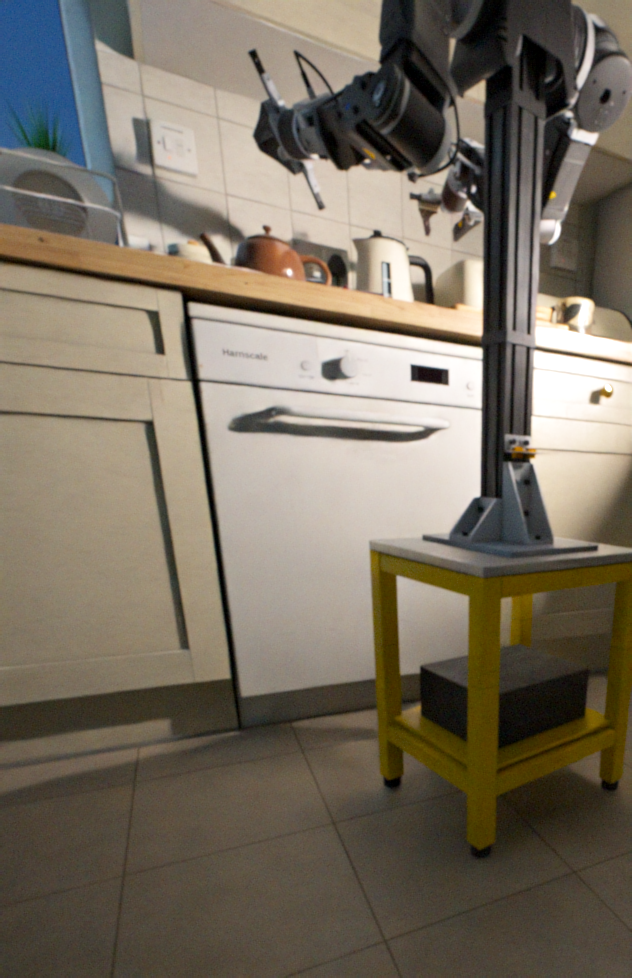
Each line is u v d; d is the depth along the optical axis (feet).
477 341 4.324
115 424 3.354
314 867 2.963
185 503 3.619
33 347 3.071
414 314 3.878
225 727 4.346
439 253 5.653
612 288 6.183
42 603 3.431
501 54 2.406
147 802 3.447
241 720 4.424
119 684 3.733
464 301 4.913
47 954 2.381
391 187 5.288
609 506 5.282
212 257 3.924
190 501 3.629
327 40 3.945
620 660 3.490
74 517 3.387
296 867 2.957
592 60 2.735
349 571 4.228
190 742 4.190
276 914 2.646
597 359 4.793
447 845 3.184
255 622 4.009
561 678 3.423
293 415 3.607
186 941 2.477
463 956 2.466
